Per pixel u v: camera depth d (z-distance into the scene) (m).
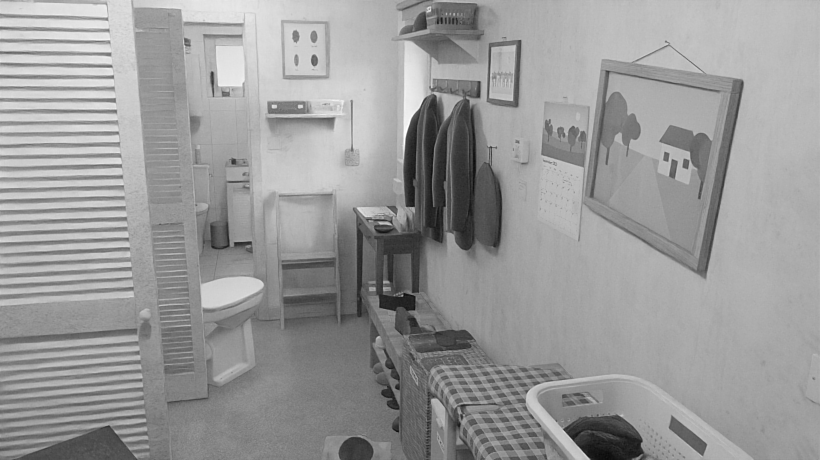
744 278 1.309
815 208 1.135
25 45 1.649
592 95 1.862
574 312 2.028
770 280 1.243
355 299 4.627
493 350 2.755
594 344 1.914
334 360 3.886
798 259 1.176
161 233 3.163
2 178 1.716
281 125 4.217
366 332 4.306
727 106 1.299
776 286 1.229
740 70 1.295
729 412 1.368
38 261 1.771
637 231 1.627
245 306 3.540
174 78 3.000
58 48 1.664
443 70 3.287
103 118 1.727
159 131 3.047
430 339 2.794
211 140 6.334
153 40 2.948
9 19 1.629
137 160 1.766
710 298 1.411
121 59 1.698
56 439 1.902
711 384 1.420
